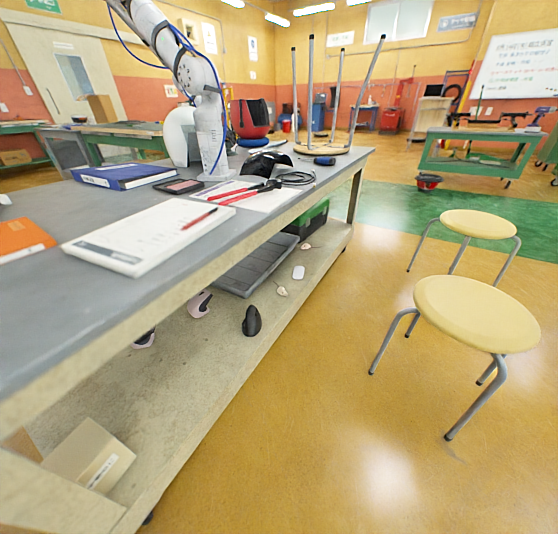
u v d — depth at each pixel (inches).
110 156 211.68
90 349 13.28
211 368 30.67
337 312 50.64
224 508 26.55
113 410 26.71
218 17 259.35
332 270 63.14
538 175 132.98
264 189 27.66
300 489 27.71
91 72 182.64
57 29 160.90
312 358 41.74
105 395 28.11
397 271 62.16
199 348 33.22
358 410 34.61
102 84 190.38
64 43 166.12
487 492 27.16
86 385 29.17
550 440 31.11
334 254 55.17
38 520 13.83
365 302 52.94
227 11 266.31
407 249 71.07
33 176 156.58
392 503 26.59
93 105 108.59
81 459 18.96
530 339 23.97
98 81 187.73
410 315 49.50
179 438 24.33
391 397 36.01
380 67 295.83
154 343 34.08
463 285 30.66
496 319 25.88
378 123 326.80
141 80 214.54
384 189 118.25
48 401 12.23
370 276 60.65
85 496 16.14
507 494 26.99
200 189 30.45
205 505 26.78
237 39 288.31
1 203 27.63
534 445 30.70
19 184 140.94
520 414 33.72
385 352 42.41
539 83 158.63
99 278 15.21
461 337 24.58
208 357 32.01
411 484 27.86
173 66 26.93
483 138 108.23
